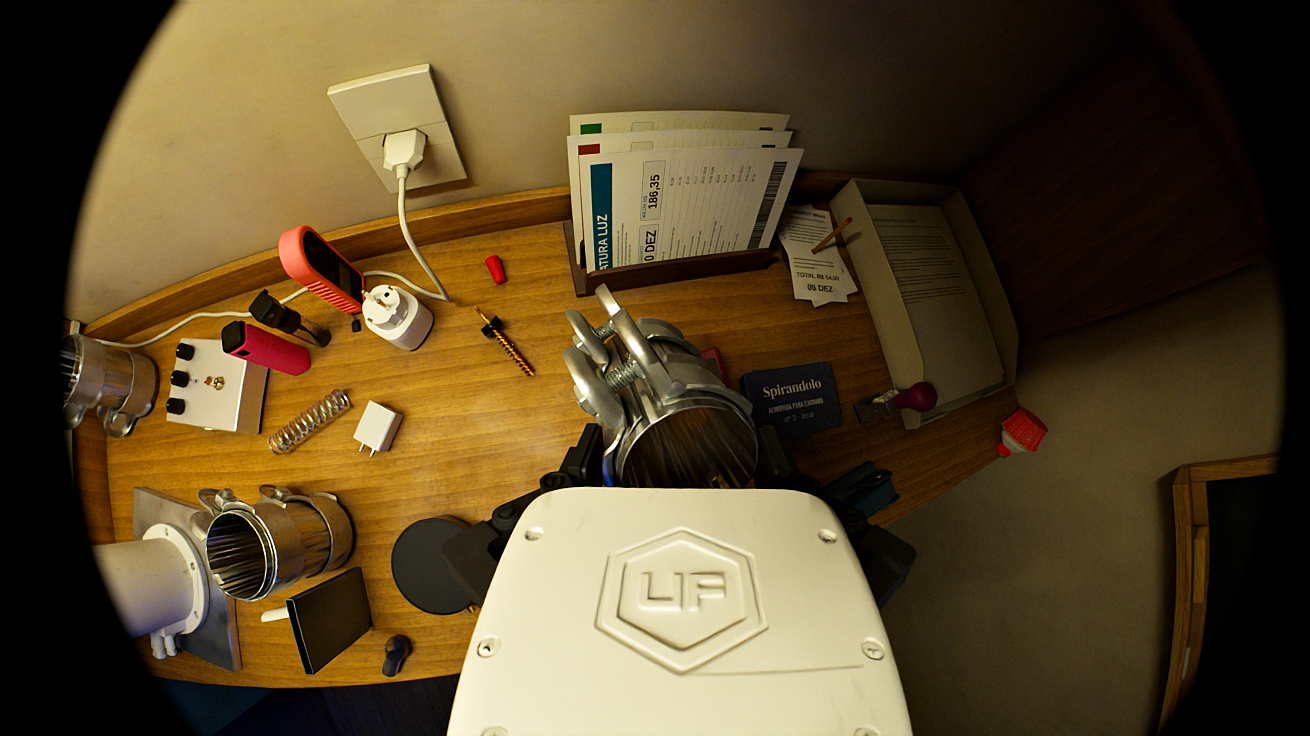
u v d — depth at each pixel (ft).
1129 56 0.742
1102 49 0.796
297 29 0.434
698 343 1.372
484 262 1.266
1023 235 1.485
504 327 1.232
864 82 1.025
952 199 1.774
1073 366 1.440
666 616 0.247
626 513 0.349
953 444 1.541
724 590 0.269
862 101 1.115
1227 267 0.637
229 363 0.856
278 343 0.887
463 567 0.350
